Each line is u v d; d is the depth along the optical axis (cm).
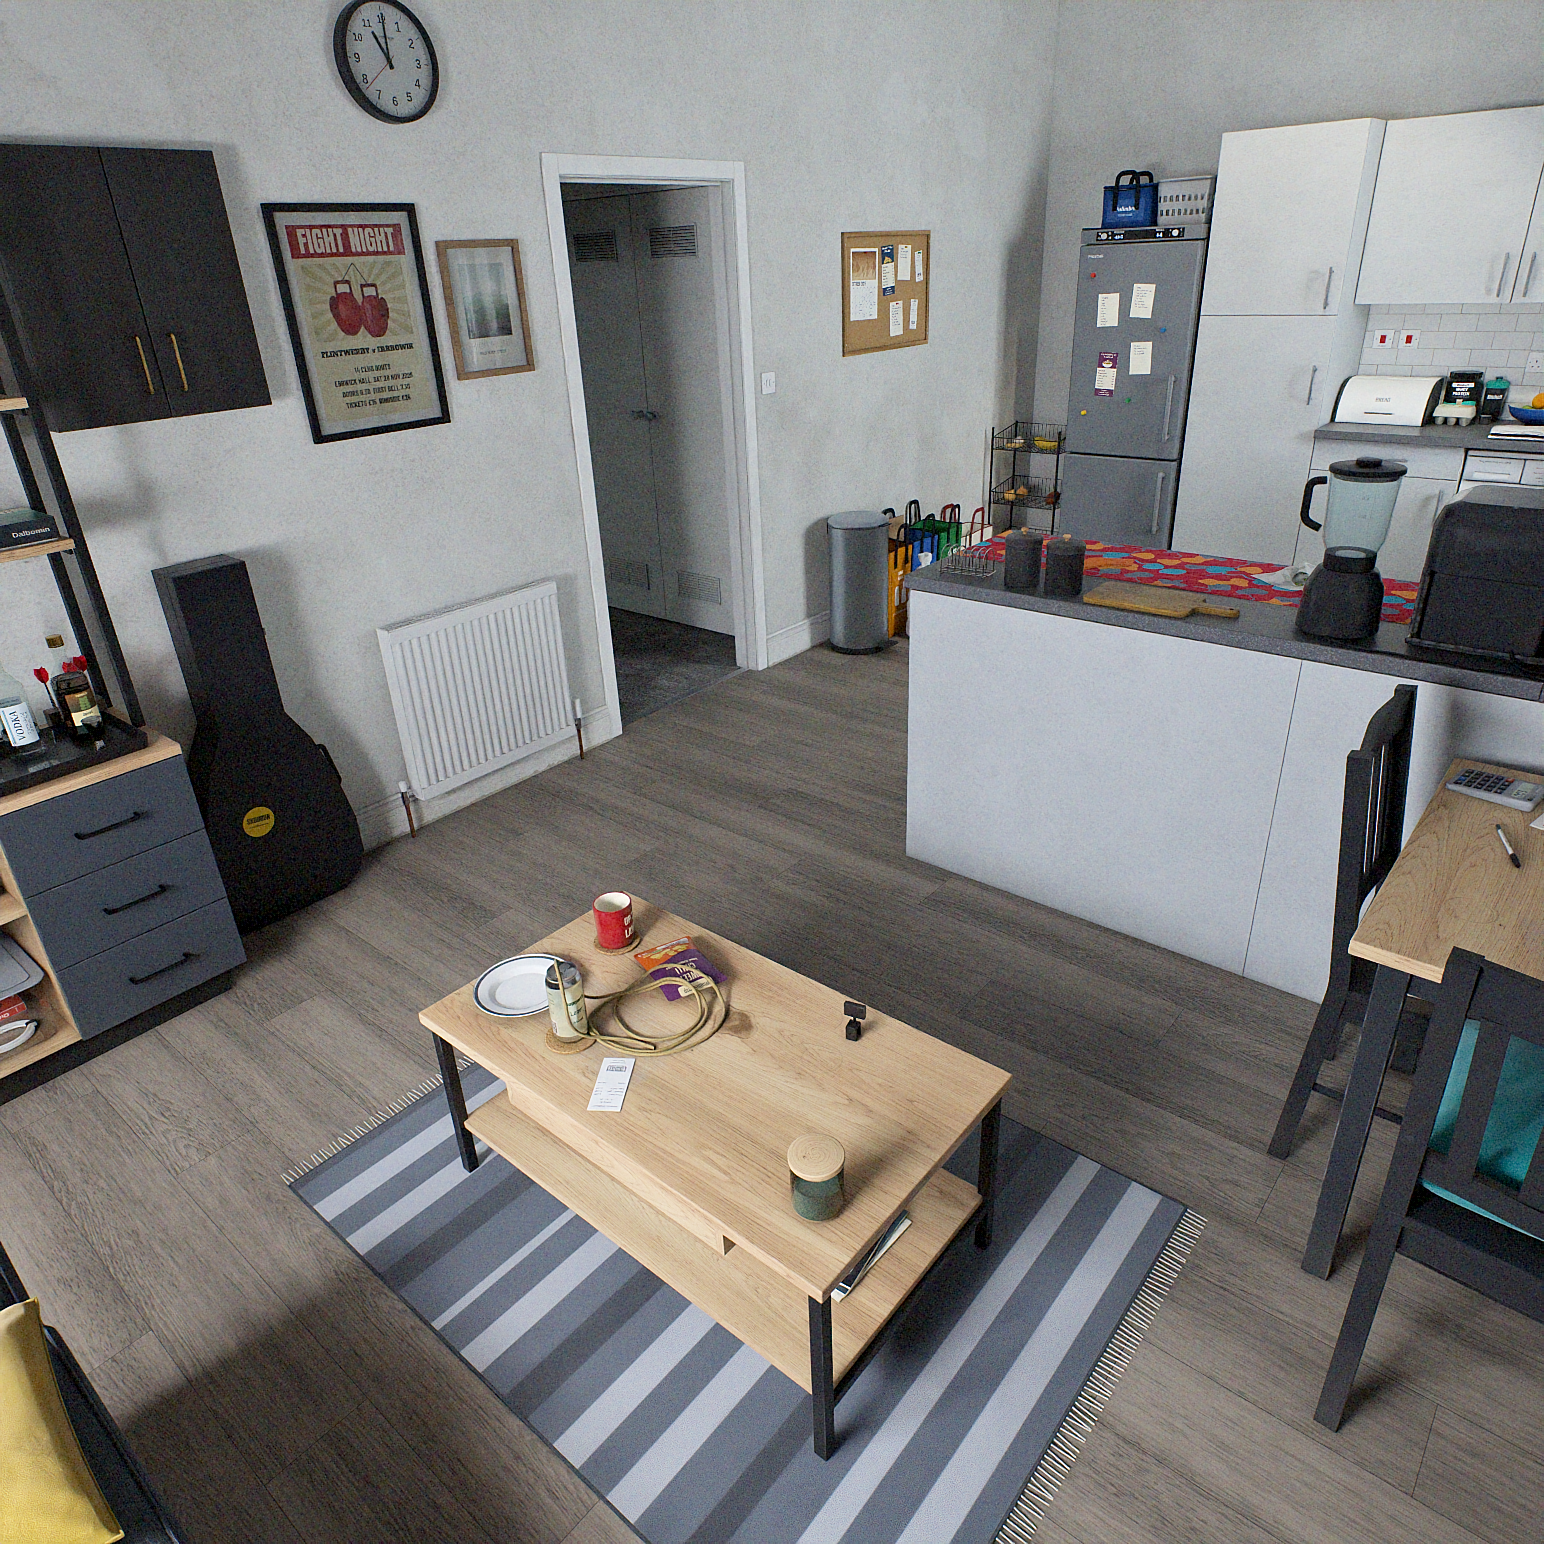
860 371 491.7
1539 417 453.1
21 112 235.9
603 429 539.0
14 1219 218.1
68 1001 248.0
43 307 240.8
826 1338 154.5
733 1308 176.3
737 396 437.2
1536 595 208.0
